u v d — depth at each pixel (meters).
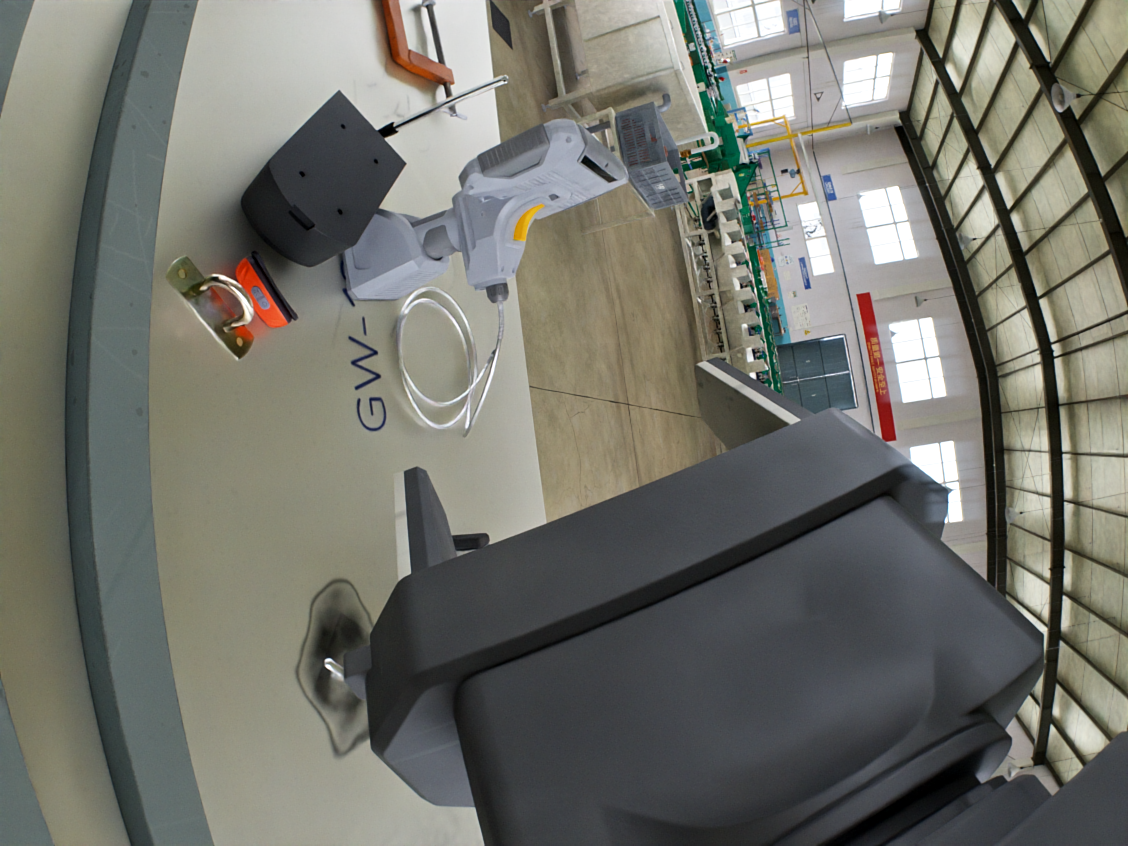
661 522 0.098
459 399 0.680
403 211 0.637
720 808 0.058
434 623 0.090
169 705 0.273
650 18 3.199
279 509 0.427
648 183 3.248
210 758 0.321
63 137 0.275
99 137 0.294
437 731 0.088
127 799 0.244
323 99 0.523
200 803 0.270
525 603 0.090
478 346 0.755
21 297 0.254
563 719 0.074
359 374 0.538
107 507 0.265
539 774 0.068
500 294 0.514
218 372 0.391
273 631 0.398
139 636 0.267
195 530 0.354
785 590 0.084
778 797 0.056
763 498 0.097
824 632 0.076
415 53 0.665
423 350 0.641
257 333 0.429
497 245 0.488
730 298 7.092
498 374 0.794
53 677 0.240
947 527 21.950
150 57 0.299
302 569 0.437
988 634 0.067
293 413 0.456
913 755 0.053
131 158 0.292
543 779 0.068
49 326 0.271
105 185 0.278
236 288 0.367
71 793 0.227
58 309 0.277
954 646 0.068
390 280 0.528
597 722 0.073
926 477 0.099
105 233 0.276
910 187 22.655
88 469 0.258
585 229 3.801
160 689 0.270
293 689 0.402
